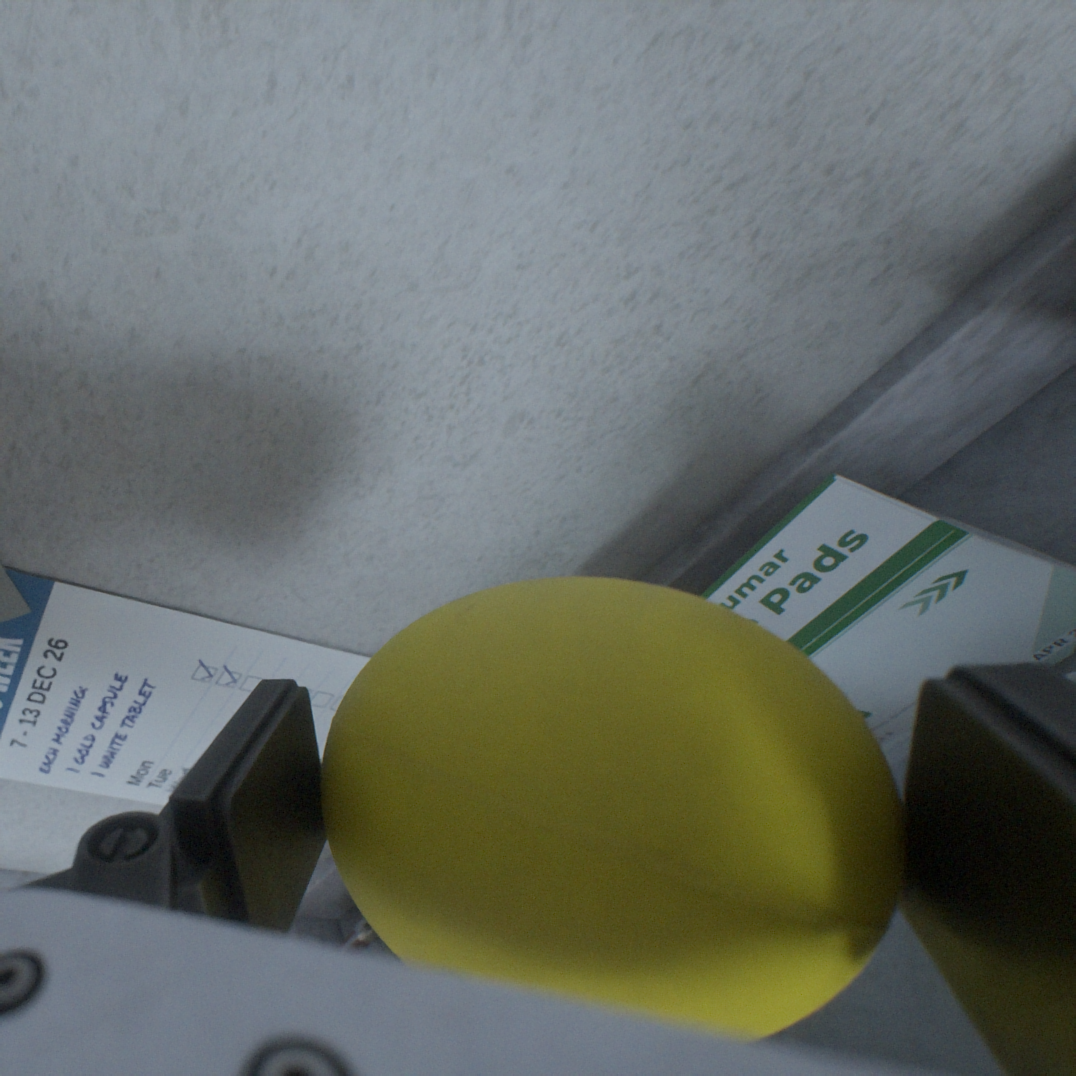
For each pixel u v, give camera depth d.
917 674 0.204
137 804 0.407
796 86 0.168
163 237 0.189
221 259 0.194
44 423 0.229
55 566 0.274
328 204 0.185
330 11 0.157
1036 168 0.182
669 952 0.065
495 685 0.076
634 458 0.243
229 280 0.198
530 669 0.075
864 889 0.063
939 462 0.236
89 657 0.311
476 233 0.190
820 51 0.164
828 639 0.192
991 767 0.058
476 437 0.236
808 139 0.176
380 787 0.084
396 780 0.082
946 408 0.221
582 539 0.269
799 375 0.222
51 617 0.292
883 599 0.183
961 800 0.062
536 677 0.074
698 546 0.265
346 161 0.178
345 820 0.091
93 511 0.255
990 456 0.226
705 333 0.212
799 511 0.202
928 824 0.068
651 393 0.226
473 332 0.210
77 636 0.301
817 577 0.195
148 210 0.185
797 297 0.205
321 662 0.317
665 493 0.254
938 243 0.195
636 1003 0.068
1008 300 0.197
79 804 0.406
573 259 0.196
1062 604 0.188
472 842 0.073
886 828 0.065
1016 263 0.195
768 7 0.158
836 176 0.182
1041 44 0.164
